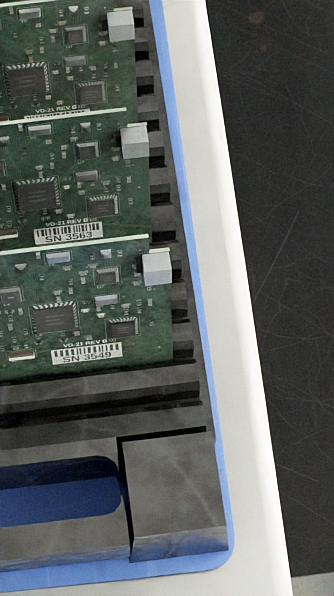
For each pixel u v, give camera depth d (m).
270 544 0.547
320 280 1.563
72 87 0.558
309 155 1.618
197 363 0.554
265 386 1.518
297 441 1.497
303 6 1.691
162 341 0.537
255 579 0.541
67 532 0.511
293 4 1.692
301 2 1.693
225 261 0.589
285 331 1.541
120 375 0.538
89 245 0.487
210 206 0.598
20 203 0.535
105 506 0.549
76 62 0.546
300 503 1.473
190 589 0.540
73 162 0.523
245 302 0.585
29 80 0.550
